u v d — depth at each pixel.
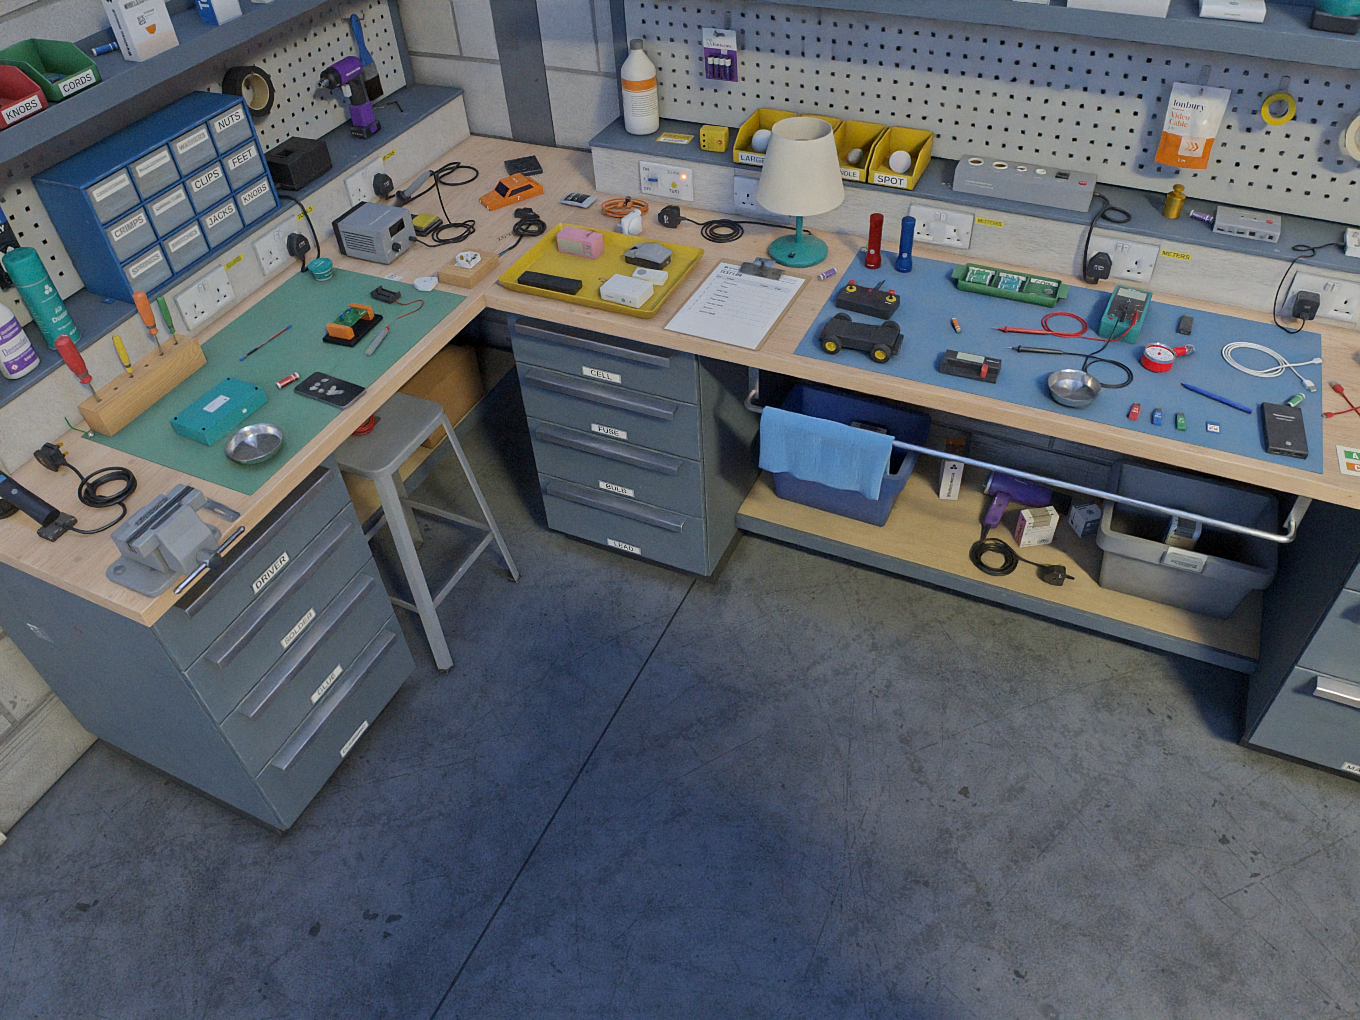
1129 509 2.585
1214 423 1.818
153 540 1.574
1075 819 2.229
